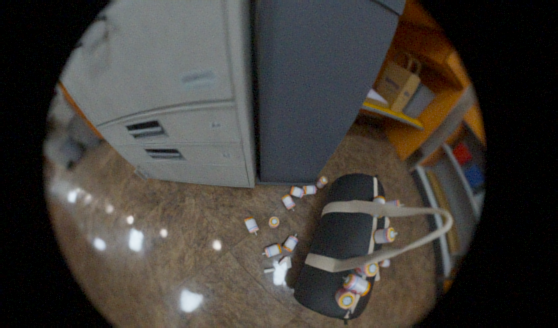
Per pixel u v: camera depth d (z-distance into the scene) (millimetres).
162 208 517
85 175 551
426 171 522
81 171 568
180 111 223
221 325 251
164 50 120
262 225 509
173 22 88
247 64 193
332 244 303
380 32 107
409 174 653
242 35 128
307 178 577
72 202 368
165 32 97
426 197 487
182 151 336
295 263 419
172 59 136
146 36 91
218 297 327
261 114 306
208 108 223
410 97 427
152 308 226
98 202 454
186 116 235
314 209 548
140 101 187
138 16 59
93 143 688
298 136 363
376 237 242
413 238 394
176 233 460
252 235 484
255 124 442
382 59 149
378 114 861
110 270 254
